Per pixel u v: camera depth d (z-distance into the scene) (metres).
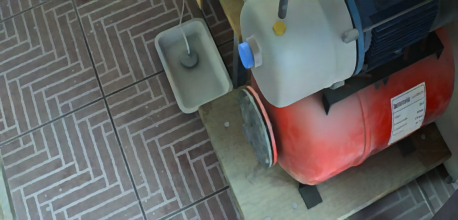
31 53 1.643
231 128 1.420
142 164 1.513
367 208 1.476
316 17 0.929
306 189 1.356
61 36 1.668
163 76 1.621
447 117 1.442
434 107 1.190
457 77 1.345
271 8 0.932
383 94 1.123
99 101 1.585
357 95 1.108
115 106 1.580
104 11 1.706
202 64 1.636
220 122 1.426
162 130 1.554
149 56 1.646
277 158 1.232
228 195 1.484
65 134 1.543
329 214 1.336
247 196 1.351
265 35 0.921
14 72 1.617
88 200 1.470
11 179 1.486
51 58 1.638
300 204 1.345
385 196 1.490
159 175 1.502
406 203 1.483
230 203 1.476
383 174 1.379
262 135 1.160
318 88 0.984
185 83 1.611
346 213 1.338
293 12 0.928
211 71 1.628
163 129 1.555
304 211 1.338
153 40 1.668
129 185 1.489
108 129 1.552
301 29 0.922
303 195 1.350
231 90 1.567
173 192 1.484
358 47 0.954
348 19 0.937
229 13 1.419
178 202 1.474
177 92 1.561
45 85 1.602
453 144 1.452
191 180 1.499
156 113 1.574
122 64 1.634
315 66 0.939
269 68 0.943
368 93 1.114
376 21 0.971
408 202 1.484
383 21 0.967
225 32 1.684
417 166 1.389
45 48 1.651
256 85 1.204
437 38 1.126
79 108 1.575
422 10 0.984
